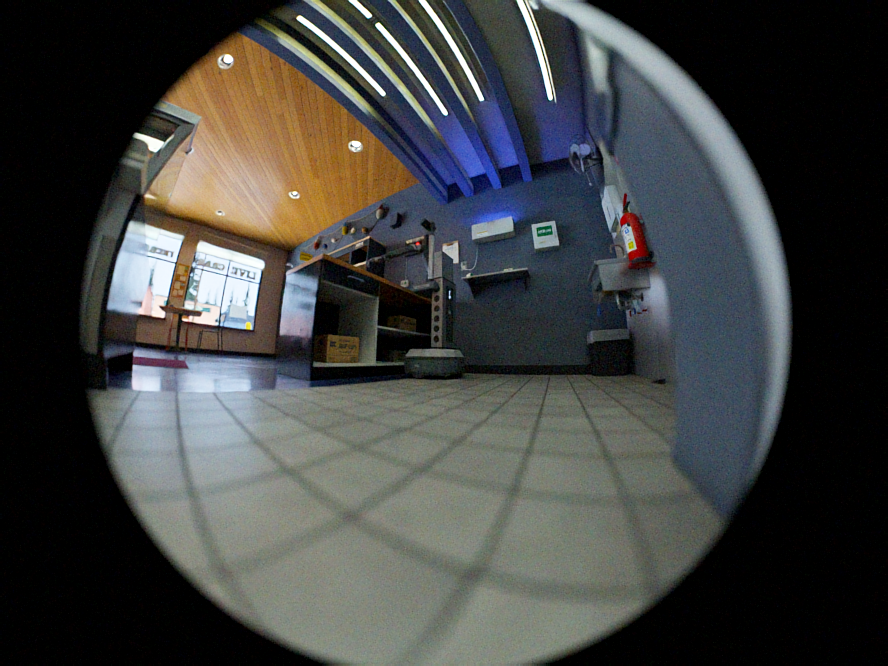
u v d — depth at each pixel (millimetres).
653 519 135
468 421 631
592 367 1776
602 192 1855
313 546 146
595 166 1820
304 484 254
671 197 200
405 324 2580
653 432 370
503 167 2589
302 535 157
